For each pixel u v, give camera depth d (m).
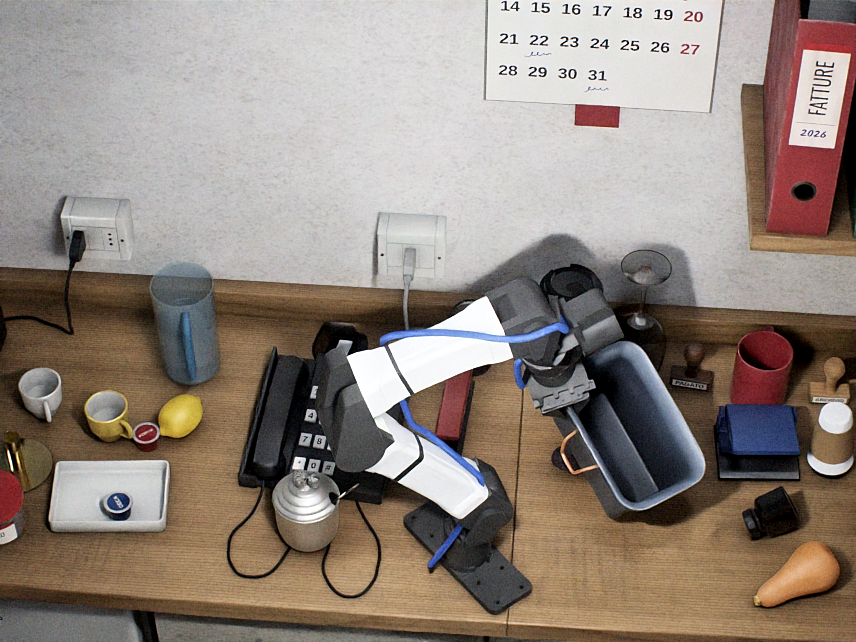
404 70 2.538
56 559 2.535
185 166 2.693
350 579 2.514
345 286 2.831
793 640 2.442
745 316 2.785
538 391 2.371
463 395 2.674
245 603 2.486
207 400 2.739
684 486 2.420
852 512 2.587
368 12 2.475
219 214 2.753
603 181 2.647
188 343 2.635
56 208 2.771
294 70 2.554
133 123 2.643
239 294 2.824
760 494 2.612
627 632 2.456
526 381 2.363
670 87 2.511
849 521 2.576
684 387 2.754
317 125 2.619
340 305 2.822
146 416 2.717
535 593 2.496
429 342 2.219
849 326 2.770
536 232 2.726
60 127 2.659
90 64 2.574
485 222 2.721
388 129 2.614
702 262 2.739
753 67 2.483
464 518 2.424
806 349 2.805
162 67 2.568
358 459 2.258
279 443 2.604
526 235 2.732
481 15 2.463
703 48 2.460
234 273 2.836
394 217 2.714
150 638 2.726
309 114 2.606
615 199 2.669
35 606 2.582
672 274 2.761
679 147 2.591
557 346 2.240
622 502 2.397
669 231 2.702
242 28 2.510
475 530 2.436
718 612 2.472
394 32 2.495
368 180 2.683
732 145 2.580
